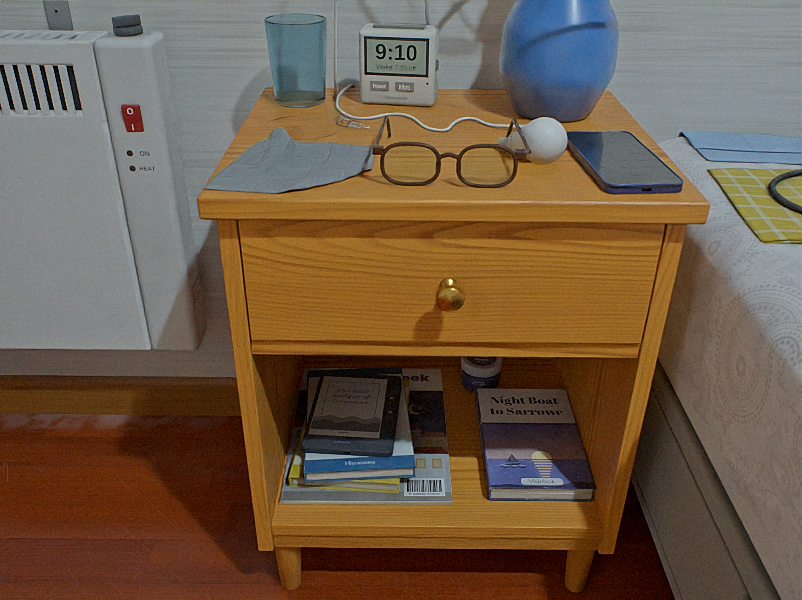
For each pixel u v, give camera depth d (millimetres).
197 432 1214
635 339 735
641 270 696
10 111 914
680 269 806
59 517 1055
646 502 923
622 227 674
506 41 821
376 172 704
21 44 871
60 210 978
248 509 1071
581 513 896
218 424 1231
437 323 727
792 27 944
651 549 1014
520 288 707
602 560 998
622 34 950
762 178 832
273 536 889
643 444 935
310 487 920
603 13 785
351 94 939
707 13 936
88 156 940
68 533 1030
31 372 1225
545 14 780
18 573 972
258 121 838
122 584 958
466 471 957
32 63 882
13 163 945
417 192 662
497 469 928
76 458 1159
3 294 1043
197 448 1181
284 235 680
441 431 1014
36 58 879
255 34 952
